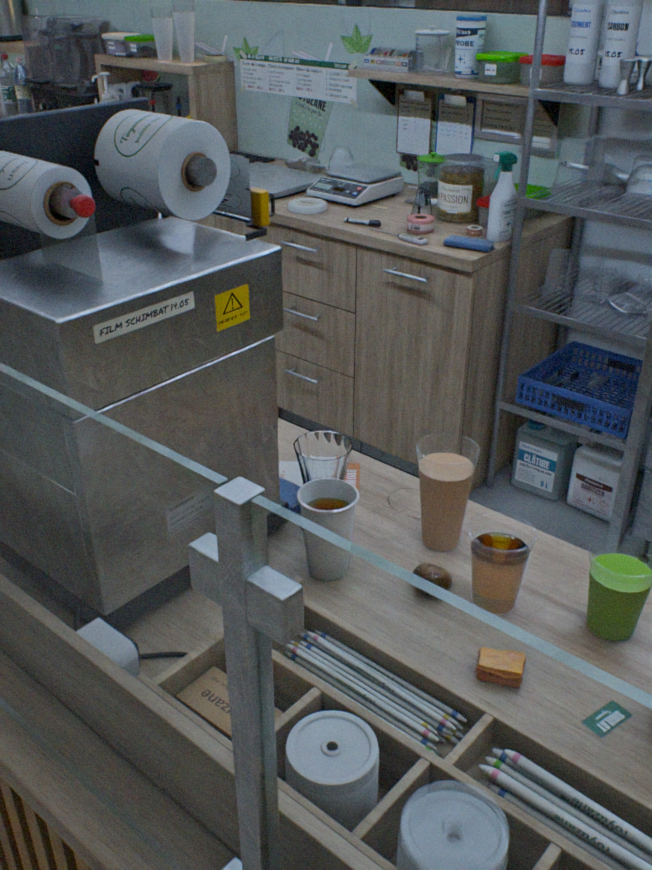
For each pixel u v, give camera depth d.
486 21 2.970
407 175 3.425
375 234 2.820
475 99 3.098
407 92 3.259
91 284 1.032
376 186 3.141
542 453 3.007
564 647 1.157
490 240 2.688
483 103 3.091
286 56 3.602
